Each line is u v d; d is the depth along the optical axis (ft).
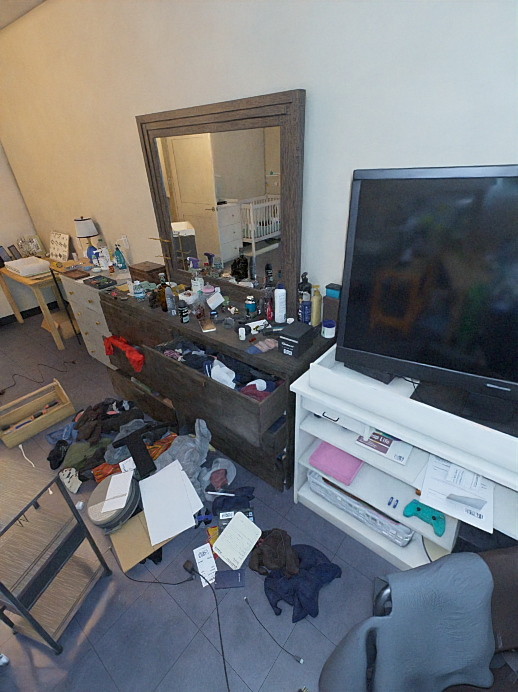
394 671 2.561
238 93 5.231
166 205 7.222
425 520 4.428
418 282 3.365
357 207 3.293
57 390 8.537
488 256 2.985
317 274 5.731
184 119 5.829
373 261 3.475
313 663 4.186
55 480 3.936
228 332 5.862
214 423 6.165
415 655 2.592
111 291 7.920
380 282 3.545
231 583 4.927
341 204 4.944
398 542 4.972
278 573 4.949
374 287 3.602
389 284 3.511
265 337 5.646
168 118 6.016
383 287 3.556
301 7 4.217
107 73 6.864
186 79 5.726
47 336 12.212
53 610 4.663
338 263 5.389
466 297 3.226
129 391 8.239
